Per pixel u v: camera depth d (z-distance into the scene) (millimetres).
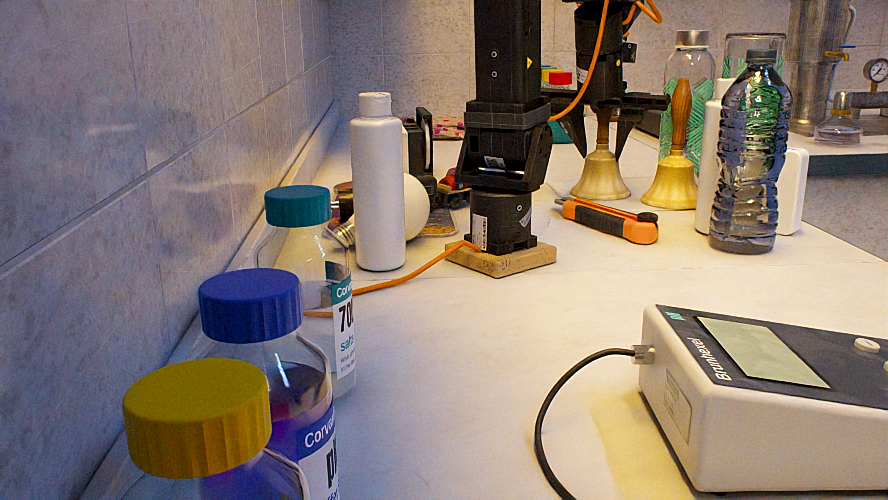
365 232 724
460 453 428
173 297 459
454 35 1811
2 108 264
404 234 742
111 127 367
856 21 1869
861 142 1430
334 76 1820
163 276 441
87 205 335
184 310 482
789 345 439
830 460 375
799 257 763
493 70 704
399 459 423
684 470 409
